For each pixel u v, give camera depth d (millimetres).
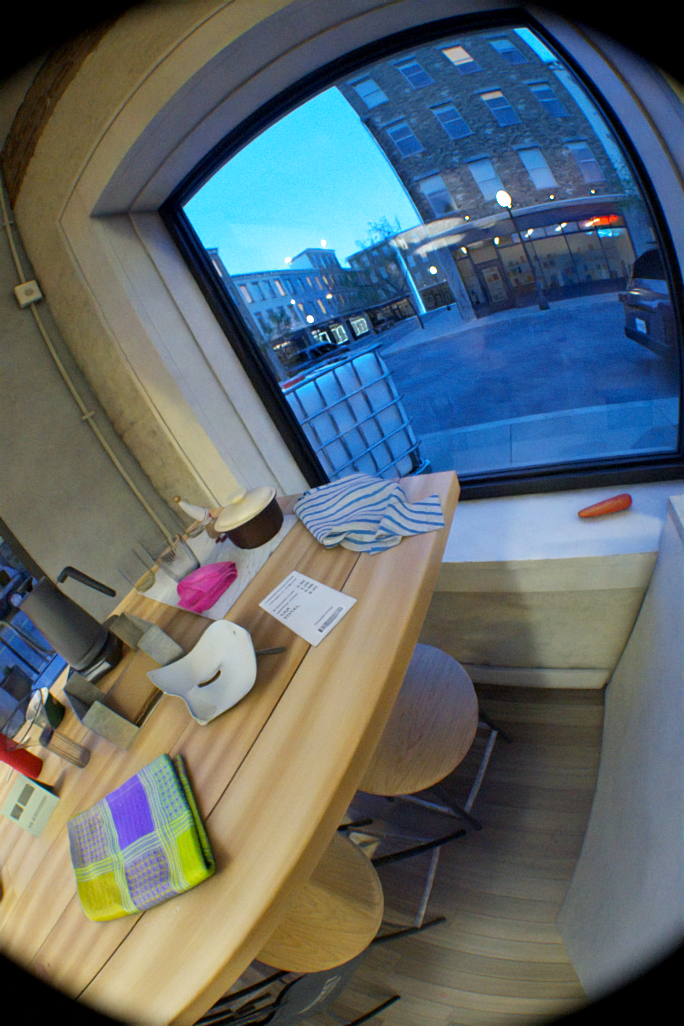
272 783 233
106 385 959
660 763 262
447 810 618
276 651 379
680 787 167
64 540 936
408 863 654
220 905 125
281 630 410
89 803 239
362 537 488
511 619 855
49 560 879
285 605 447
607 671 792
